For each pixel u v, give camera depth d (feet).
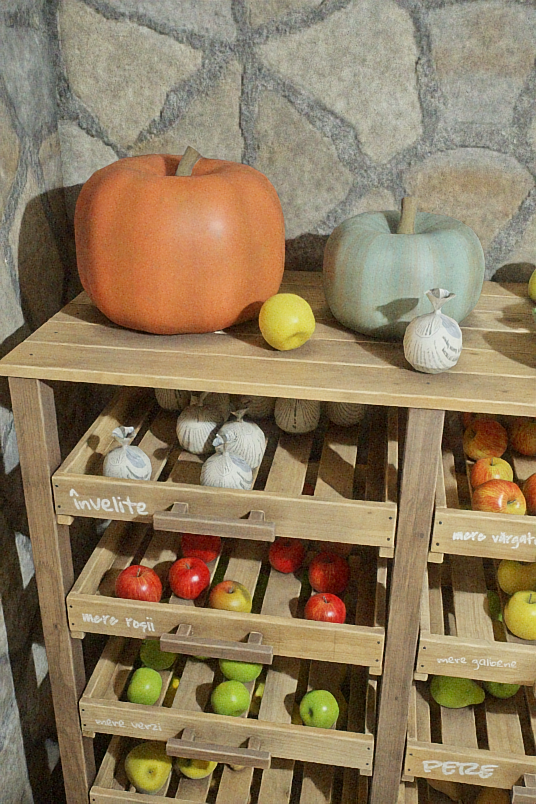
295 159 4.695
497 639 4.884
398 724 4.077
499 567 4.378
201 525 3.555
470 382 3.398
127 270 3.608
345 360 3.604
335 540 3.643
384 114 4.517
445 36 4.304
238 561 4.624
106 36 4.575
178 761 4.862
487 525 3.486
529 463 4.254
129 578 4.151
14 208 4.374
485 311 4.259
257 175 3.860
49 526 3.885
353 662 3.932
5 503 4.544
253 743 4.214
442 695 4.487
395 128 4.539
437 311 3.393
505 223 4.676
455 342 3.361
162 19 4.494
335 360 3.603
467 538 3.527
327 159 4.672
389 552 3.657
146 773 4.689
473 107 4.429
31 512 3.866
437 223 3.904
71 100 4.765
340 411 4.513
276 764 5.066
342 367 3.530
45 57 4.583
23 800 5.127
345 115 4.559
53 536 3.907
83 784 4.658
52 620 4.145
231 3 4.407
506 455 5.297
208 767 4.865
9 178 4.274
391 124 4.533
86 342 3.769
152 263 3.552
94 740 6.450
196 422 4.170
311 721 4.320
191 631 3.989
